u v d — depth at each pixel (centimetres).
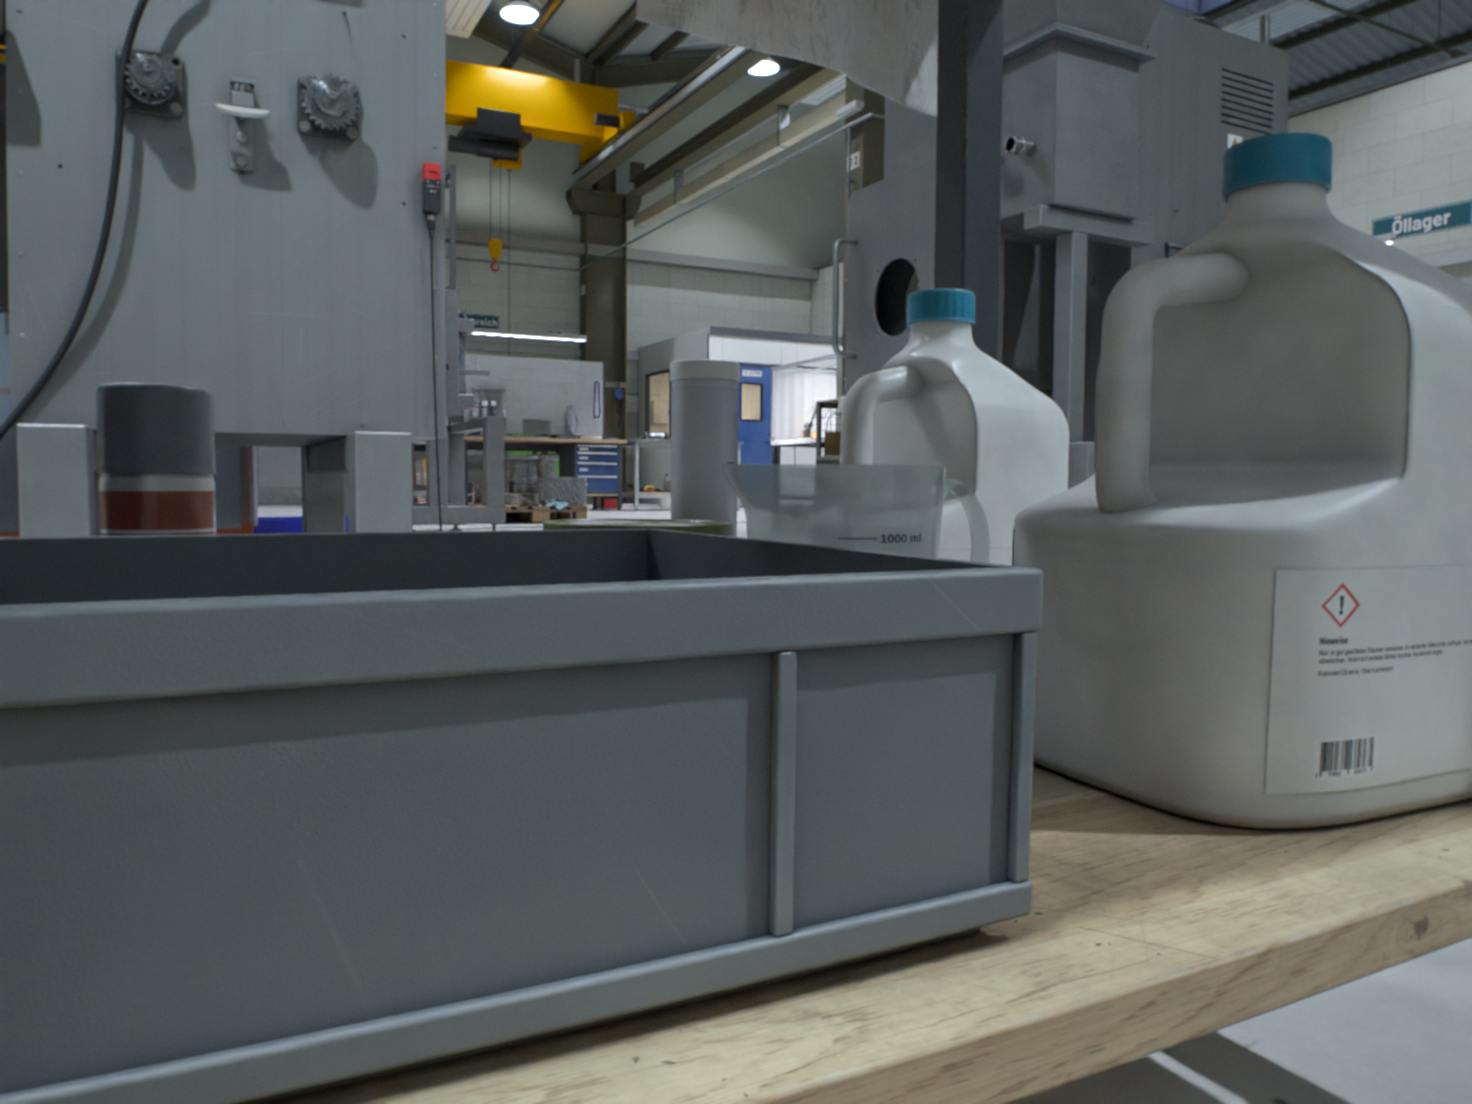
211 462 63.3
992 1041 28.2
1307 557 43.3
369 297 202.6
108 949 21.9
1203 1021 32.2
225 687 22.3
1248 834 44.2
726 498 79.5
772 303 1799.6
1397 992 73.3
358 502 186.2
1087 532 50.5
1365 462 46.0
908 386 78.5
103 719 21.6
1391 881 38.8
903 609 30.5
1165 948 33.2
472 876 25.6
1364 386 45.9
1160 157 330.1
